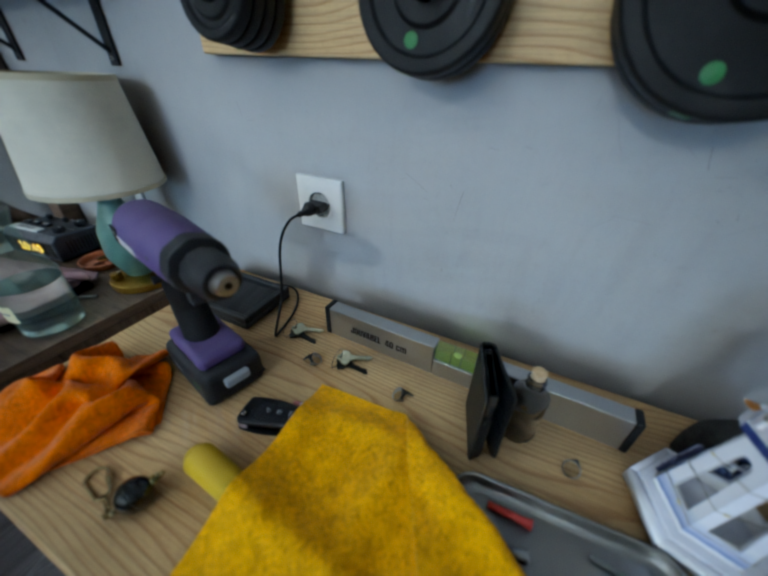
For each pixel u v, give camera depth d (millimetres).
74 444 329
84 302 616
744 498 243
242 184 572
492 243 428
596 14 270
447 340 508
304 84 431
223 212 631
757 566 265
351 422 373
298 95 442
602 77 302
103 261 734
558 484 333
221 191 604
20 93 432
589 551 284
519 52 304
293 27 381
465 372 419
